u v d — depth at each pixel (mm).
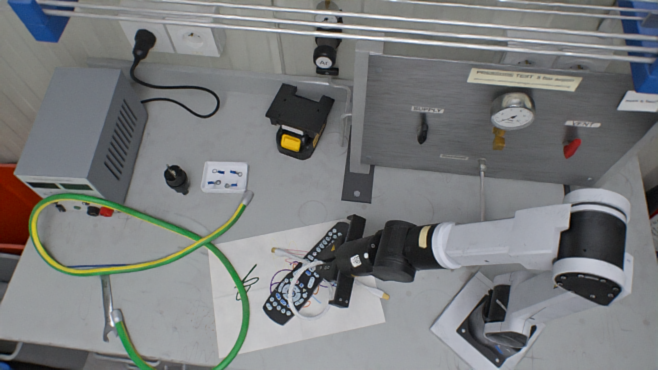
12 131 1459
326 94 1076
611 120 748
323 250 857
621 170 1001
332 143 1045
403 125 829
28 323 884
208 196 993
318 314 872
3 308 897
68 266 928
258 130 1064
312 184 1001
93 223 971
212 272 919
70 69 947
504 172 922
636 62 577
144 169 1026
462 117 789
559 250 488
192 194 996
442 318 860
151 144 1054
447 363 838
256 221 966
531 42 569
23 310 895
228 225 943
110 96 915
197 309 889
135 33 926
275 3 889
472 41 909
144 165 1030
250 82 1073
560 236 499
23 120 1391
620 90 687
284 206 980
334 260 793
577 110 737
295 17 913
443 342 847
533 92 714
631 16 600
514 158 875
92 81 932
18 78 1208
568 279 472
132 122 1012
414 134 849
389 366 837
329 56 847
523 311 658
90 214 950
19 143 1524
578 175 898
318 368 838
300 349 853
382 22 897
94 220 974
